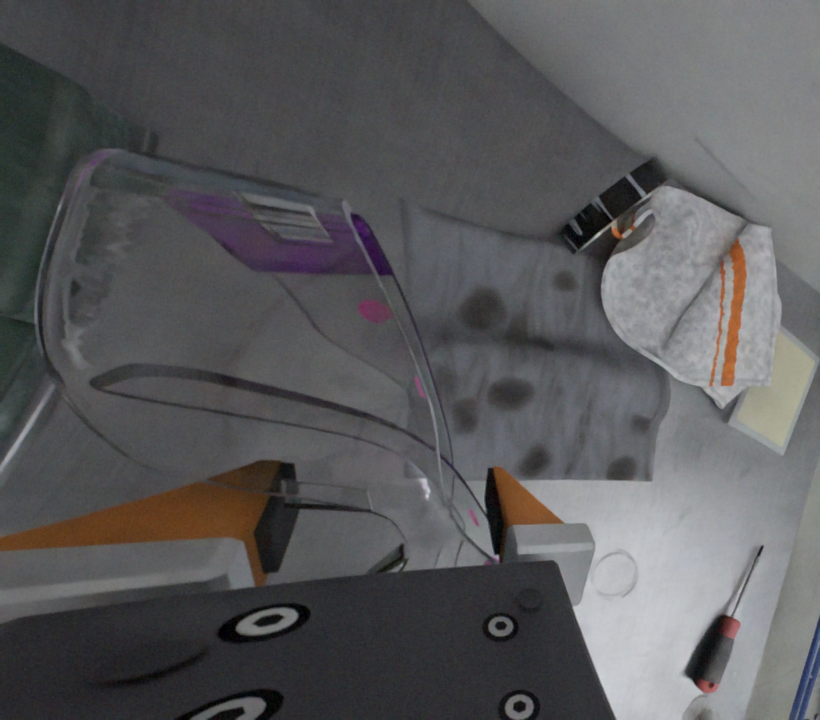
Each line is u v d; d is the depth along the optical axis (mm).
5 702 60
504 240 341
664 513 500
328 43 271
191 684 64
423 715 71
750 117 366
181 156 246
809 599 2073
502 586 101
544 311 375
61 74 215
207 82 249
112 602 74
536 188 351
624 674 488
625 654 487
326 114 271
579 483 428
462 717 74
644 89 361
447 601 90
